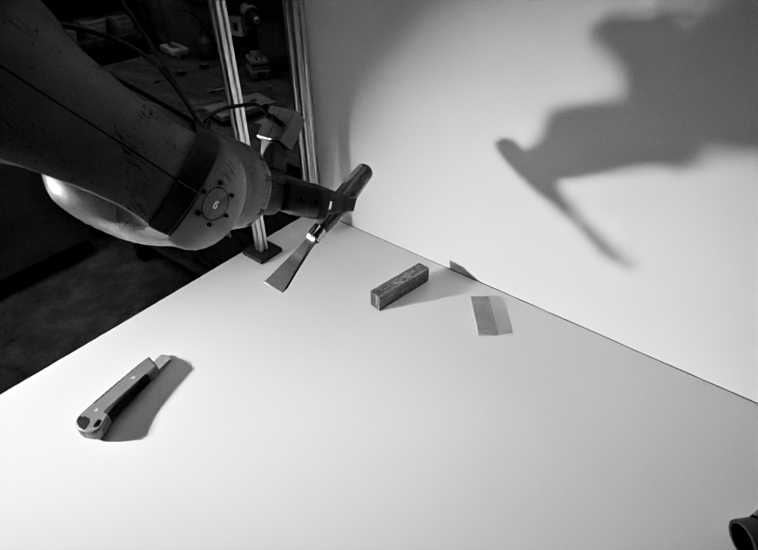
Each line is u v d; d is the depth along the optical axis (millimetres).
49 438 710
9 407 753
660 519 617
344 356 832
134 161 365
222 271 1013
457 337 865
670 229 703
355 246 1079
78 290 2290
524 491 646
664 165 665
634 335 826
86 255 2505
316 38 927
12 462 681
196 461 682
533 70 709
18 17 308
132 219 424
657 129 648
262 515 623
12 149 327
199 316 909
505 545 594
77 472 669
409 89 857
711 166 631
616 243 764
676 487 649
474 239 937
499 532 606
